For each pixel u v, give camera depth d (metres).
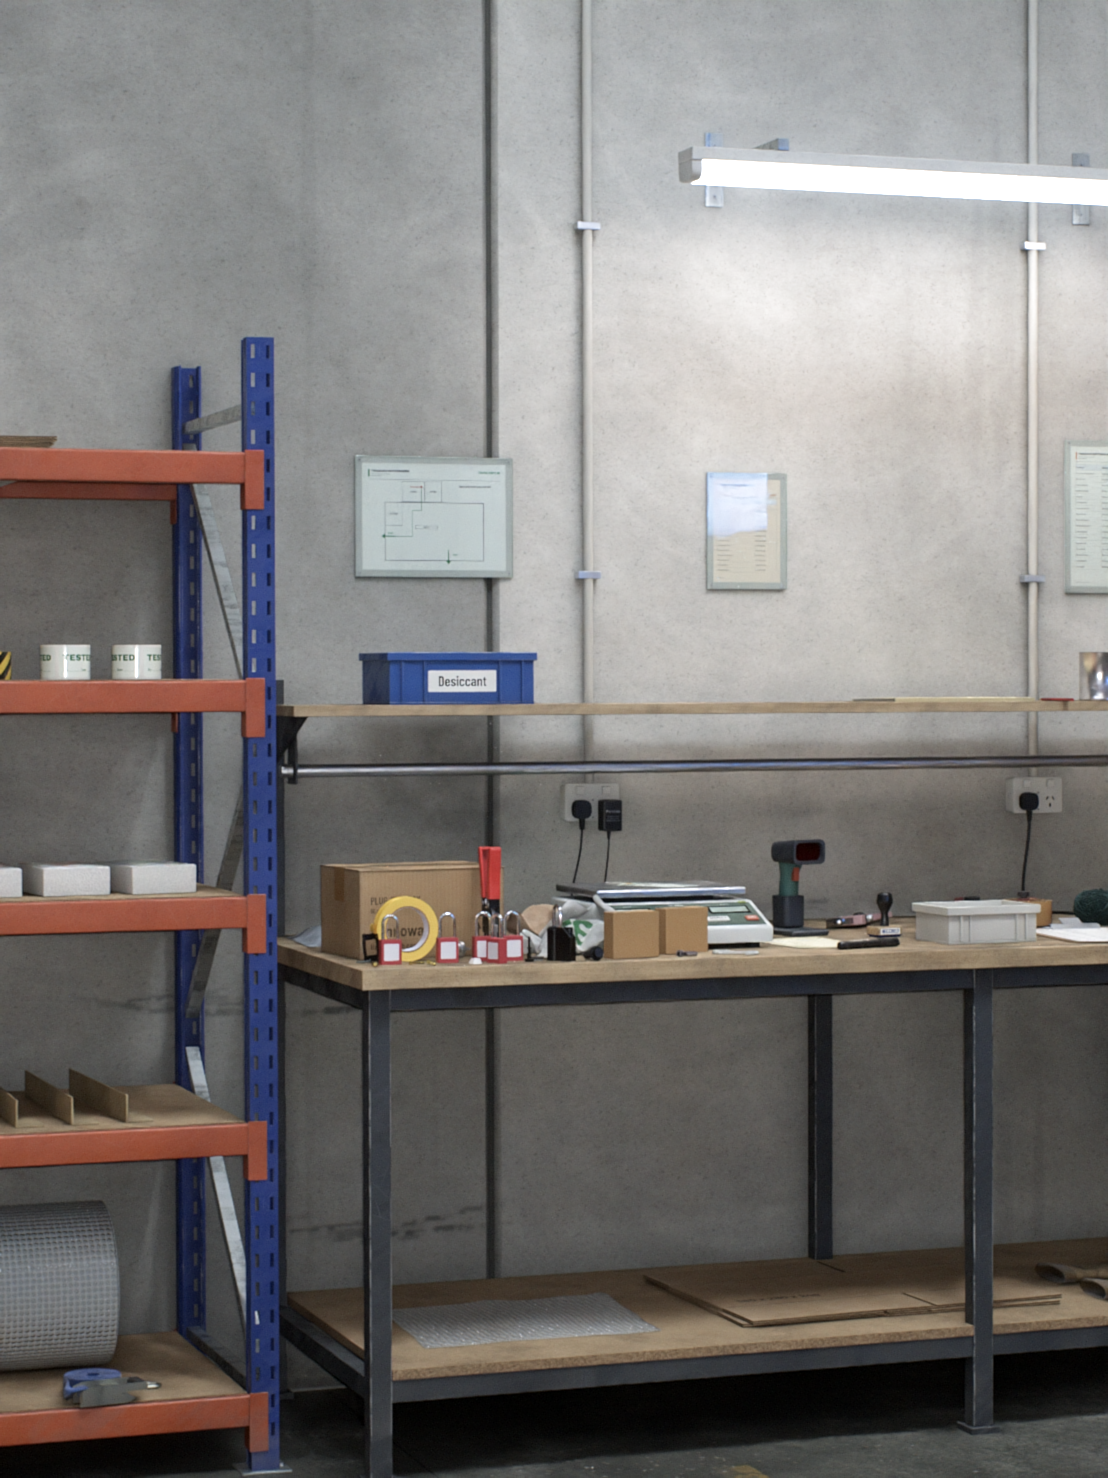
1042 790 6.836
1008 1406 6.213
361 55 6.358
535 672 6.499
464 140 6.431
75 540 6.189
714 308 6.613
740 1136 6.663
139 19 6.212
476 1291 6.338
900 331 6.751
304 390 6.332
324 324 6.343
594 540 6.536
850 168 6.317
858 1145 6.751
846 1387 6.383
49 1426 5.591
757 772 6.662
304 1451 5.870
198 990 6.175
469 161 6.435
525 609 6.490
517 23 6.463
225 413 5.876
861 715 6.737
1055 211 6.864
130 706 5.615
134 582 6.228
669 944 5.853
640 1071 6.588
